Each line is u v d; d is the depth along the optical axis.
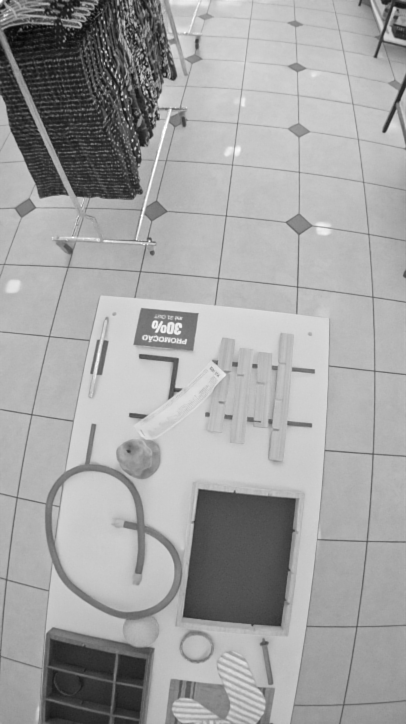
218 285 1.962
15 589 1.542
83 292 1.964
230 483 0.873
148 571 0.817
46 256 2.035
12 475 1.699
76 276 1.993
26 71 0.980
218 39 2.654
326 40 2.668
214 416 0.906
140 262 2.009
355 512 1.635
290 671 0.741
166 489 0.871
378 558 1.569
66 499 0.864
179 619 0.748
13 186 2.201
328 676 1.415
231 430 0.896
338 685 1.398
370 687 1.386
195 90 2.431
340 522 1.624
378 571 1.552
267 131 2.292
